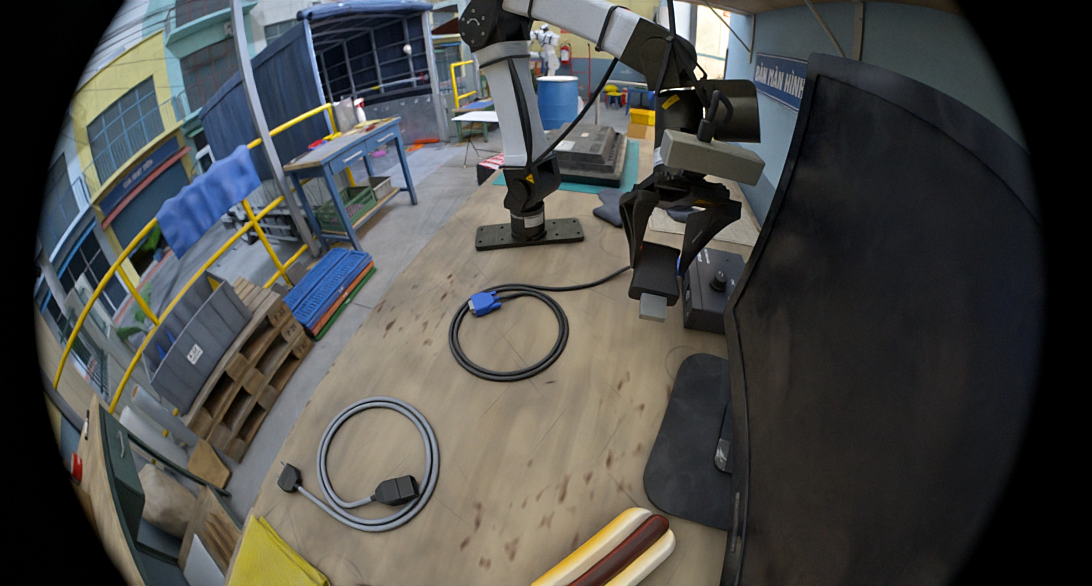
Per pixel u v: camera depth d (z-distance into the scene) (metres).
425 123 3.529
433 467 0.283
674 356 0.378
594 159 0.714
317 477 0.263
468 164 2.967
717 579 0.179
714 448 0.276
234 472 0.805
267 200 2.819
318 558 0.191
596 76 4.945
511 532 0.240
